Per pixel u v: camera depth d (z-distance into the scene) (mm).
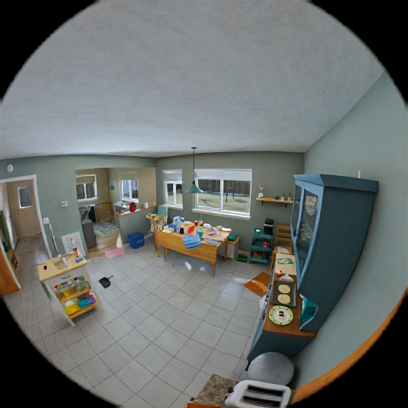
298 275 738
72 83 389
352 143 600
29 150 1043
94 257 2793
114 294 1847
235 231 3398
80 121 867
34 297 994
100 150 2257
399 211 207
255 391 229
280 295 1053
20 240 2323
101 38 213
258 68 466
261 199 2803
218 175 3415
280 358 553
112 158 3005
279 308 899
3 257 733
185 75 560
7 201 1903
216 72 535
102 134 1363
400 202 204
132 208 3696
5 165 857
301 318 739
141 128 1379
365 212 427
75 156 2194
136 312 1588
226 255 3142
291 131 1316
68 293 1136
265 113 980
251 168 2996
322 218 562
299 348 604
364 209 430
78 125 933
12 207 2204
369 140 400
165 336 1269
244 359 932
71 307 1118
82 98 559
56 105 501
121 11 131
